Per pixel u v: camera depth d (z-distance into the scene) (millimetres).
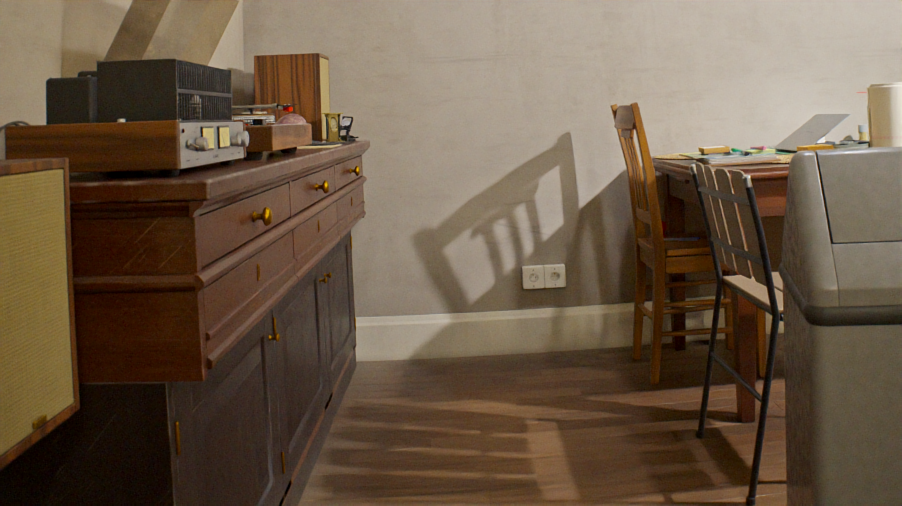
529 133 3118
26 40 1464
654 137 3147
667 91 3161
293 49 3081
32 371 831
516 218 3095
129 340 1075
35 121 1487
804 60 3204
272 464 1617
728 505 1746
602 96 3144
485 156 3102
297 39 3084
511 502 1825
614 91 3148
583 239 3106
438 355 3029
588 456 2069
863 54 3222
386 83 3095
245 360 1500
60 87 1156
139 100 1166
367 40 3100
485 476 1973
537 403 2495
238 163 1506
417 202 3076
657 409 2384
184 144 1161
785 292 1435
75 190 1063
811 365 1151
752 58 3191
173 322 1080
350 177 2664
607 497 1827
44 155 1112
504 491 1885
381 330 3022
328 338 2374
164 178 1118
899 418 1106
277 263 1567
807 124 2890
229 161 1448
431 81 3106
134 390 1071
